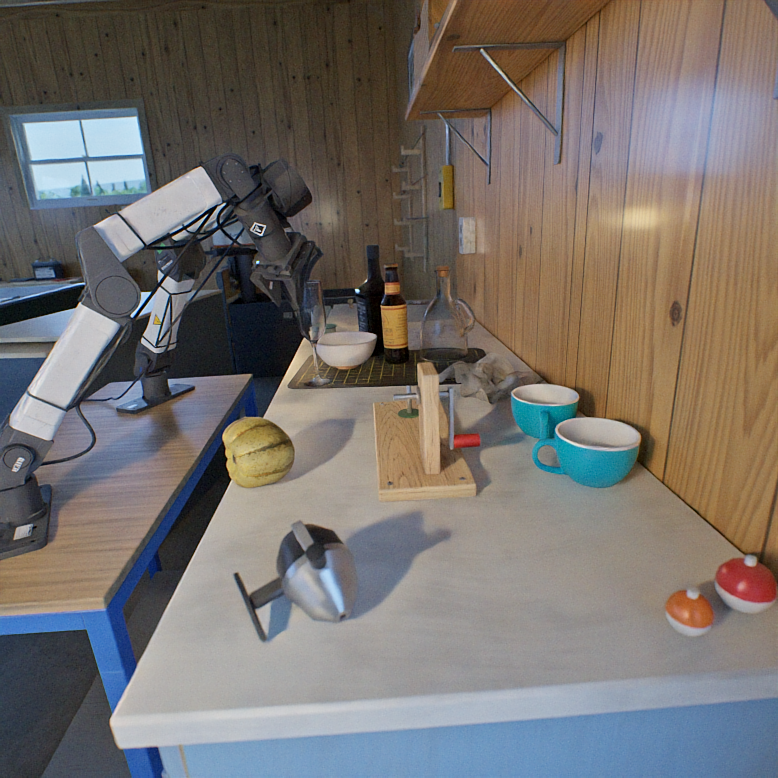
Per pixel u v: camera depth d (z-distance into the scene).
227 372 2.710
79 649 1.567
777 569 0.462
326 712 0.363
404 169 3.597
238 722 0.363
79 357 0.731
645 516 0.568
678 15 0.553
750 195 0.468
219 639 0.427
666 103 0.587
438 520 0.582
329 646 0.415
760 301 0.464
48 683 1.450
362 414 0.915
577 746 0.406
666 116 0.589
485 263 1.533
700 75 0.525
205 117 4.422
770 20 0.430
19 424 0.702
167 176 4.557
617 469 0.603
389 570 0.502
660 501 0.596
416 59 1.324
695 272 0.555
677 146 0.572
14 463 0.702
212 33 4.228
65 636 1.621
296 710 0.363
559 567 0.494
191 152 4.504
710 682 0.370
